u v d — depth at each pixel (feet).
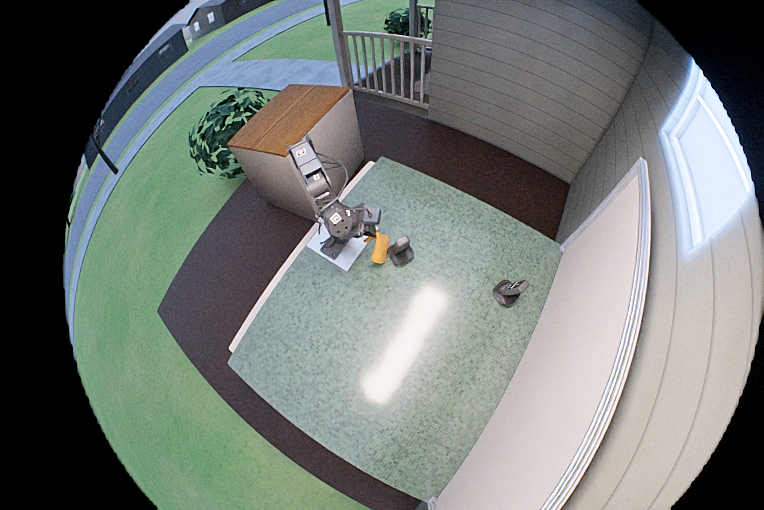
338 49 7.054
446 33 5.192
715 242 1.042
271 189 6.116
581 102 5.007
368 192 3.657
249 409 5.071
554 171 7.498
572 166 6.905
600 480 1.192
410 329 2.982
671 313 1.463
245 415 5.003
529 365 2.505
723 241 0.924
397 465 2.412
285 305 3.058
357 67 7.706
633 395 1.491
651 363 1.469
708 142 1.812
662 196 2.101
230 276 6.301
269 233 6.774
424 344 2.922
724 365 0.601
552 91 5.261
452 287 3.164
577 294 2.251
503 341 2.930
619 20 2.192
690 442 0.576
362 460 2.424
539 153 7.275
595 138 5.618
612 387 1.021
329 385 2.734
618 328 1.329
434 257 3.302
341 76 8.262
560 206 7.191
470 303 3.094
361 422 2.592
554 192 7.379
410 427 2.582
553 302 2.814
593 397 1.208
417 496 2.261
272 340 2.896
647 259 1.286
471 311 3.060
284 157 4.568
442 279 3.199
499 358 2.859
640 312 1.163
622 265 1.611
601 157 5.054
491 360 2.852
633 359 1.743
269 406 5.145
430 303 3.093
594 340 1.557
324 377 2.765
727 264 0.841
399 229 3.440
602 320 1.579
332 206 2.113
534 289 3.158
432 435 2.548
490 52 5.187
